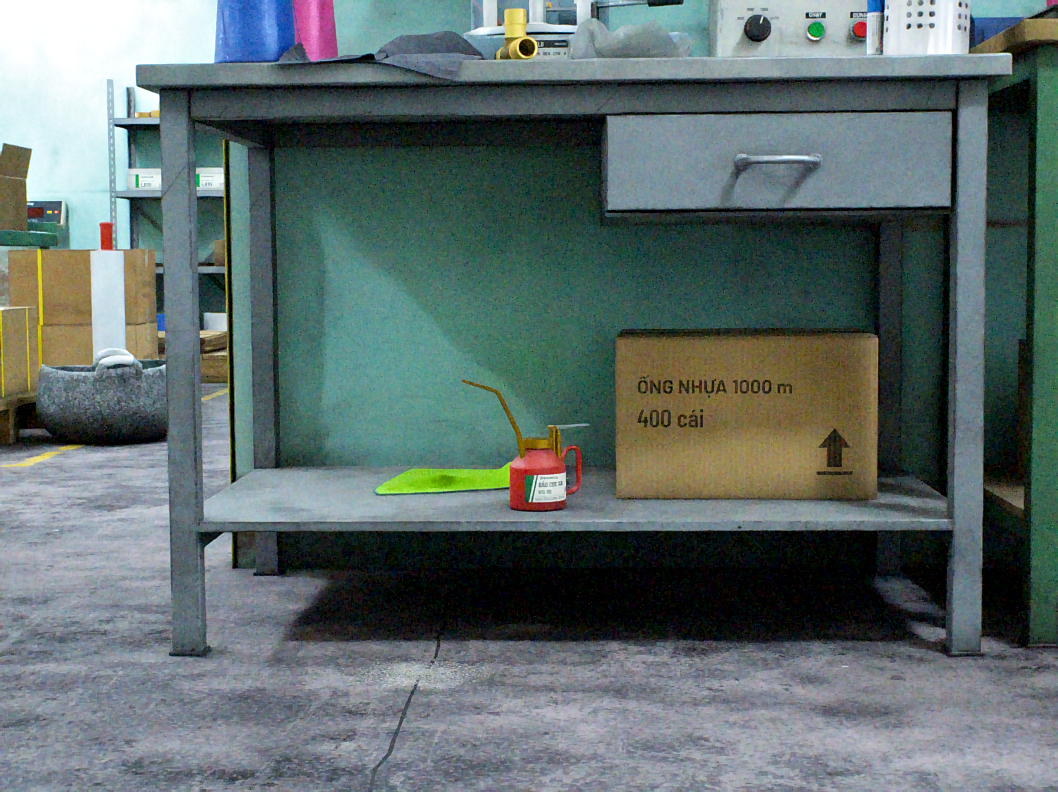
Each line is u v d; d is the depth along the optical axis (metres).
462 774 1.827
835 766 1.845
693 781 1.796
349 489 2.701
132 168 9.588
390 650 2.412
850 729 1.989
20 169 8.667
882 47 2.413
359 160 3.006
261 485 2.759
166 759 1.891
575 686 2.200
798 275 2.992
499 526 2.362
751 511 2.431
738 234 2.991
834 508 2.454
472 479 2.708
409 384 3.033
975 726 1.997
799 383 2.530
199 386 2.390
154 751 1.923
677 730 1.991
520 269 3.010
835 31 2.566
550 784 1.790
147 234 9.613
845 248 2.985
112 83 9.126
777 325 3.000
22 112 9.587
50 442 5.268
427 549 3.054
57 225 9.513
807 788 1.769
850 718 2.037
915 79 2.295
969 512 2.334
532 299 3.013
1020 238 2.973
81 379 5.105
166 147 2.338
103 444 5.197
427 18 2.983
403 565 3.058
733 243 2.992
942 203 2.306
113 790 1.782
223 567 3.081
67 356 6.264
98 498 4.001
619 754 1.896
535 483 2.439
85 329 6.255
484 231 3.007
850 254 2.986
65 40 9.548
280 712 2.085
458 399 3.031
